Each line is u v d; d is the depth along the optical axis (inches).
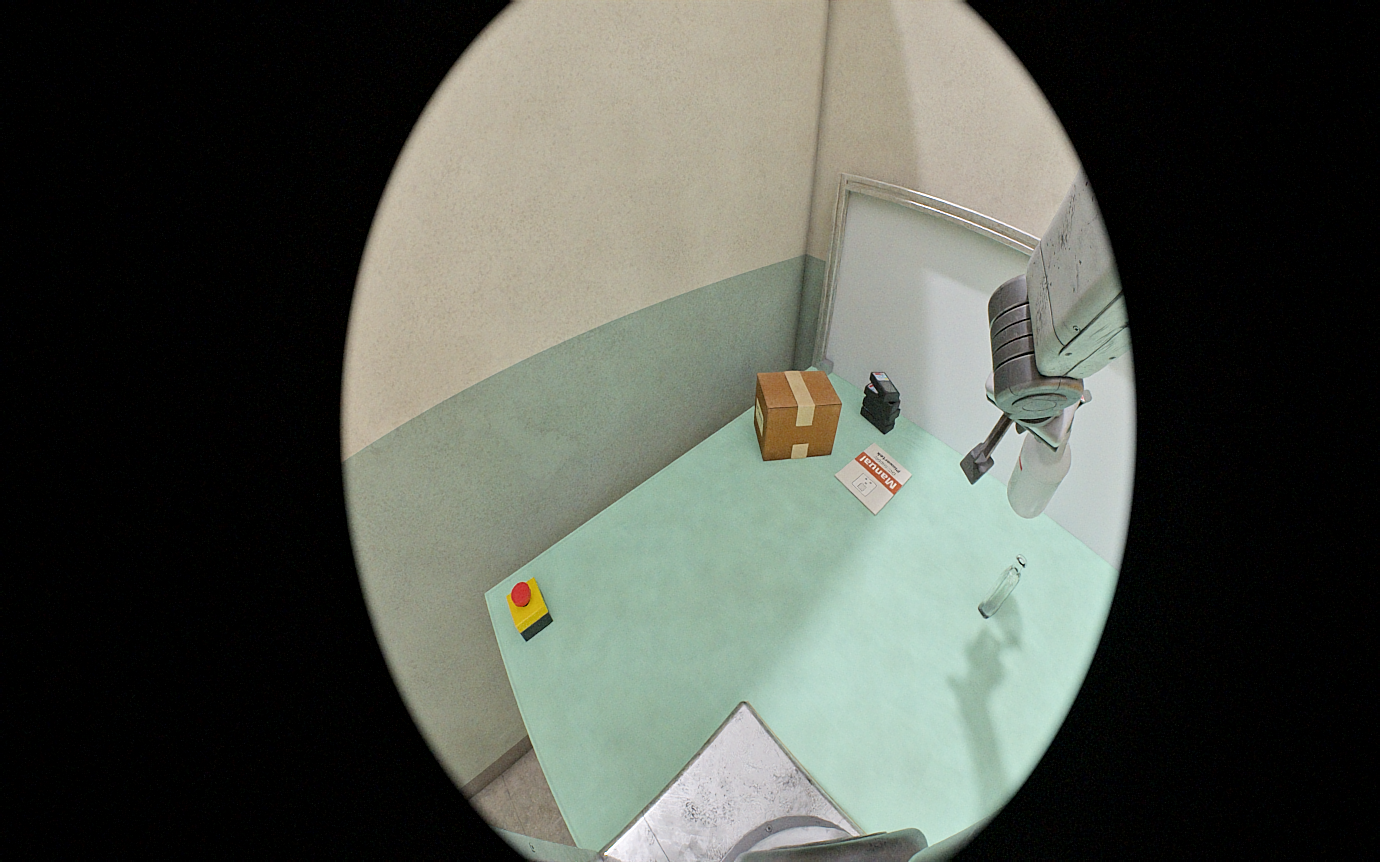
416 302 17.64
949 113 30.03
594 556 28.67
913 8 27.57
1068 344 5.55
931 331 39.05
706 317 40.12
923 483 36.84
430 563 23.64
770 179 39.20
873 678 22.61
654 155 27.44
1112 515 26.65
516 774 39.11
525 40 16.33
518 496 29.23
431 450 21.51
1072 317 5.06
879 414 42.39
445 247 18.03
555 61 18.43
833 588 27.89
